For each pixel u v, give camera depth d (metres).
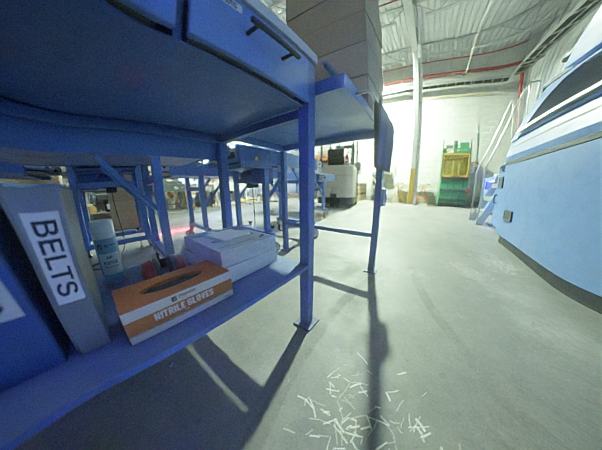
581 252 0.605
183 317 0.346
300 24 0.778
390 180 7.247
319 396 0.429
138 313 0.275
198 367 0.500
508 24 3.113
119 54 0.227
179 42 0.232
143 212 1.340
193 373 0.477
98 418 0.303
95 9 0.160
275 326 0.699
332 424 0.355
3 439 0.141
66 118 0.373
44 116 0.340
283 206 1.504
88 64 0.232
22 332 0.173
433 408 0.354
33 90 0.277
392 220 2.998
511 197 1.383
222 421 0.353
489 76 4.427
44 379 0.180
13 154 0.499
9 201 0.159
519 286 0.825
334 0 0.650
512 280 0.902
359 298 0.879
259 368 0.514
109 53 0.220
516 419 0.291
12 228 0.187
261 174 1.383
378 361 0.527
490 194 2.764
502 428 0.280
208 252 0.518
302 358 0.553
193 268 0.443
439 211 4.225
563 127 0.766
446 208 4.929
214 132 0.735
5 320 0.164
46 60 0.218
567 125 0.746
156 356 0.254
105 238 0.436
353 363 0.528
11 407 0.159
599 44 0.977
